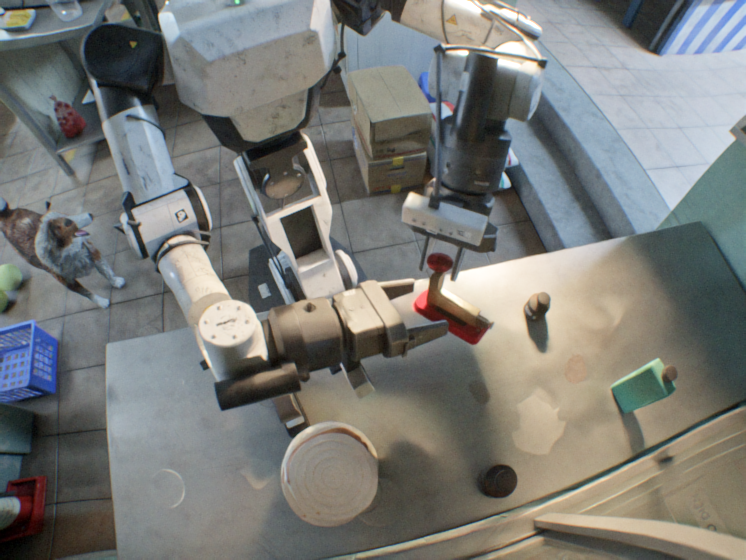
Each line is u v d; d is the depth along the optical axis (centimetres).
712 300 77.2
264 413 67.7
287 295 105.3
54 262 127.3
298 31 52.9
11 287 169.3
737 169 75.7
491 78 37.0
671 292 78.3
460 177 44.9
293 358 45.6
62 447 139.7
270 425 66.7
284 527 58.6
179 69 51.2
